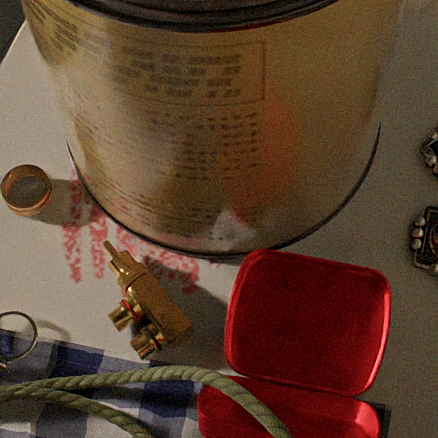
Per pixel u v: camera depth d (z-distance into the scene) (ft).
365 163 1.274
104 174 1.172
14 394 1.177
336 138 1.085
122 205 1.224
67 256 1.285
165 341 1.207
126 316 1.216
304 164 1.093
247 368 1.217
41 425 1.194
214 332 1.239
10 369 1.210
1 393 1.177
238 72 0.886
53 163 1.341
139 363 1.222
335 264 1.211
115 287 1.267
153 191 1.133
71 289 1.268
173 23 0.815
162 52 0.860
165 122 0.974
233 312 1.229
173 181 1.093
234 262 1.276
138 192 1.154
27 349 1.215
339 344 1.213
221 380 1.059
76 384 1.193
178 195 1.123
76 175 1.333
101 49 0.889
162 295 1.219
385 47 1.010
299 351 1.215
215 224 1.185
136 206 1.198
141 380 1.161
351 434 1.125
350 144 1.135
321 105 0.991
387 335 1.161
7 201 1.287
